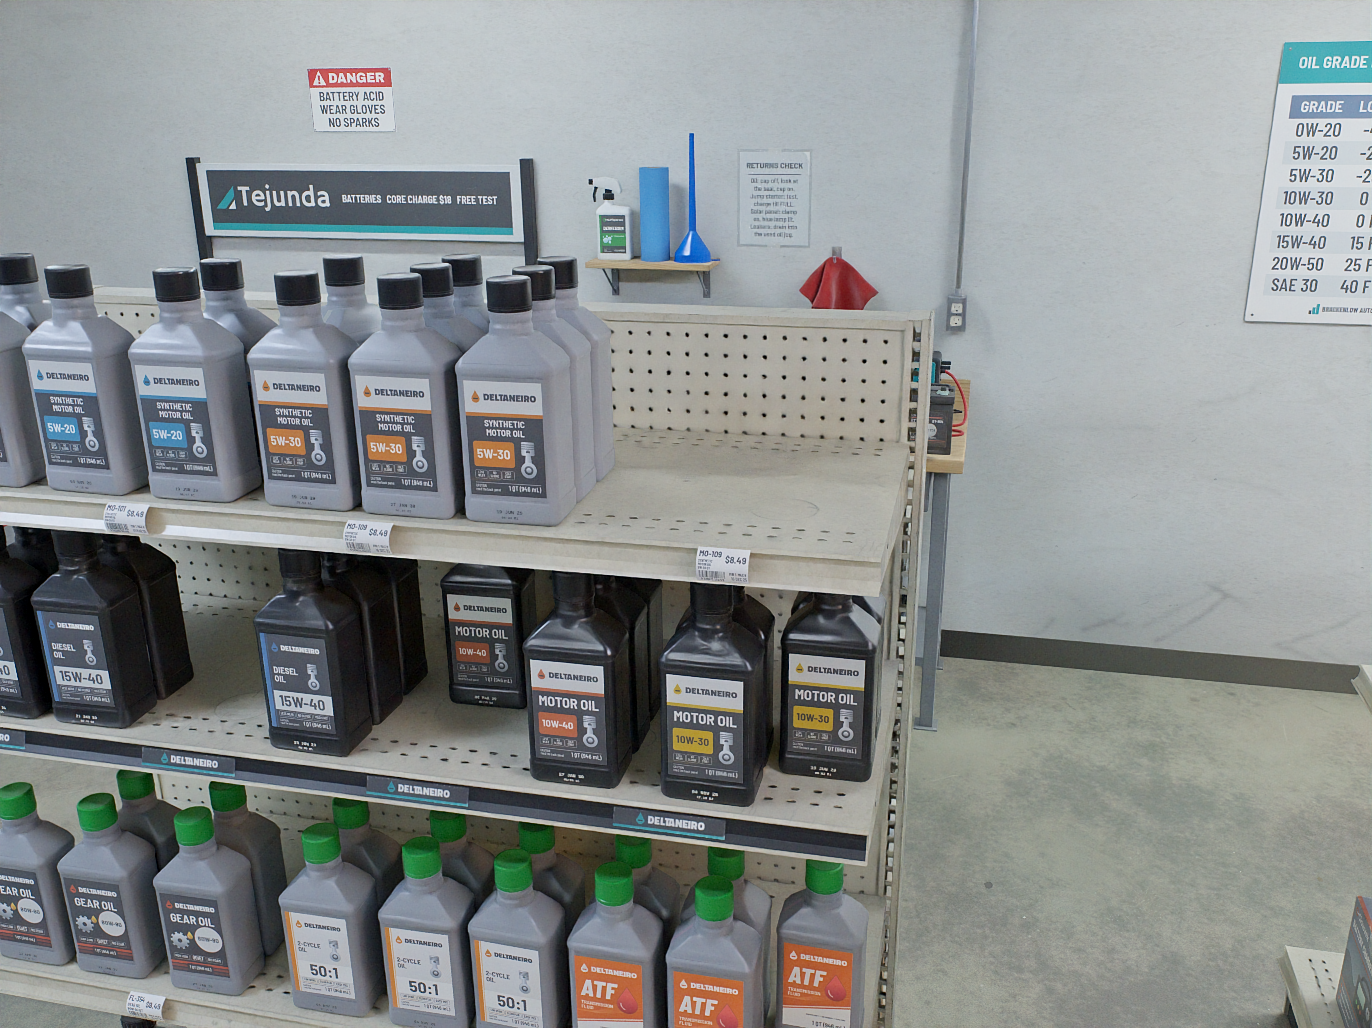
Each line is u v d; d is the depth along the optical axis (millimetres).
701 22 3632
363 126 3977
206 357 1278
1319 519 3689
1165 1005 2544
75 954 1657
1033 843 3094
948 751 3527
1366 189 3366
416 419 1242
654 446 1535
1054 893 2901
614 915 1412
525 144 3875
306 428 1278
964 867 3001
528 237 3929
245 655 1672
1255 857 3030
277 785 1418
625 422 1623
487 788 1356
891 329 1498
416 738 1453
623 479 1405
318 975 1531
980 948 2718
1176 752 3510
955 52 3499
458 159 3942
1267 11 3288
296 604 1366
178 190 4209
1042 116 3501
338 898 1490
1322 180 3384
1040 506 3874
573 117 3812
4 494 1377
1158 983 2607
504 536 1249
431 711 1516
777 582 1188
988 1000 2563
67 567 1430
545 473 1232
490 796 1360
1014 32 3447
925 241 3689
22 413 1383
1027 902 2870
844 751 1340
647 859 1480
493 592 1466
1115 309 3627
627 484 1387
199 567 1862
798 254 3790
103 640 1438
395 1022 1525
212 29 3991
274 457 1300
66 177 4293
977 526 3943
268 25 3942
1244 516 3738
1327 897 2878
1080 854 3048
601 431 1381
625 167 3826
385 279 1214
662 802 1317
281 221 4116
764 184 3743
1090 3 3379
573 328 1312
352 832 1561
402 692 1529
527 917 1436
